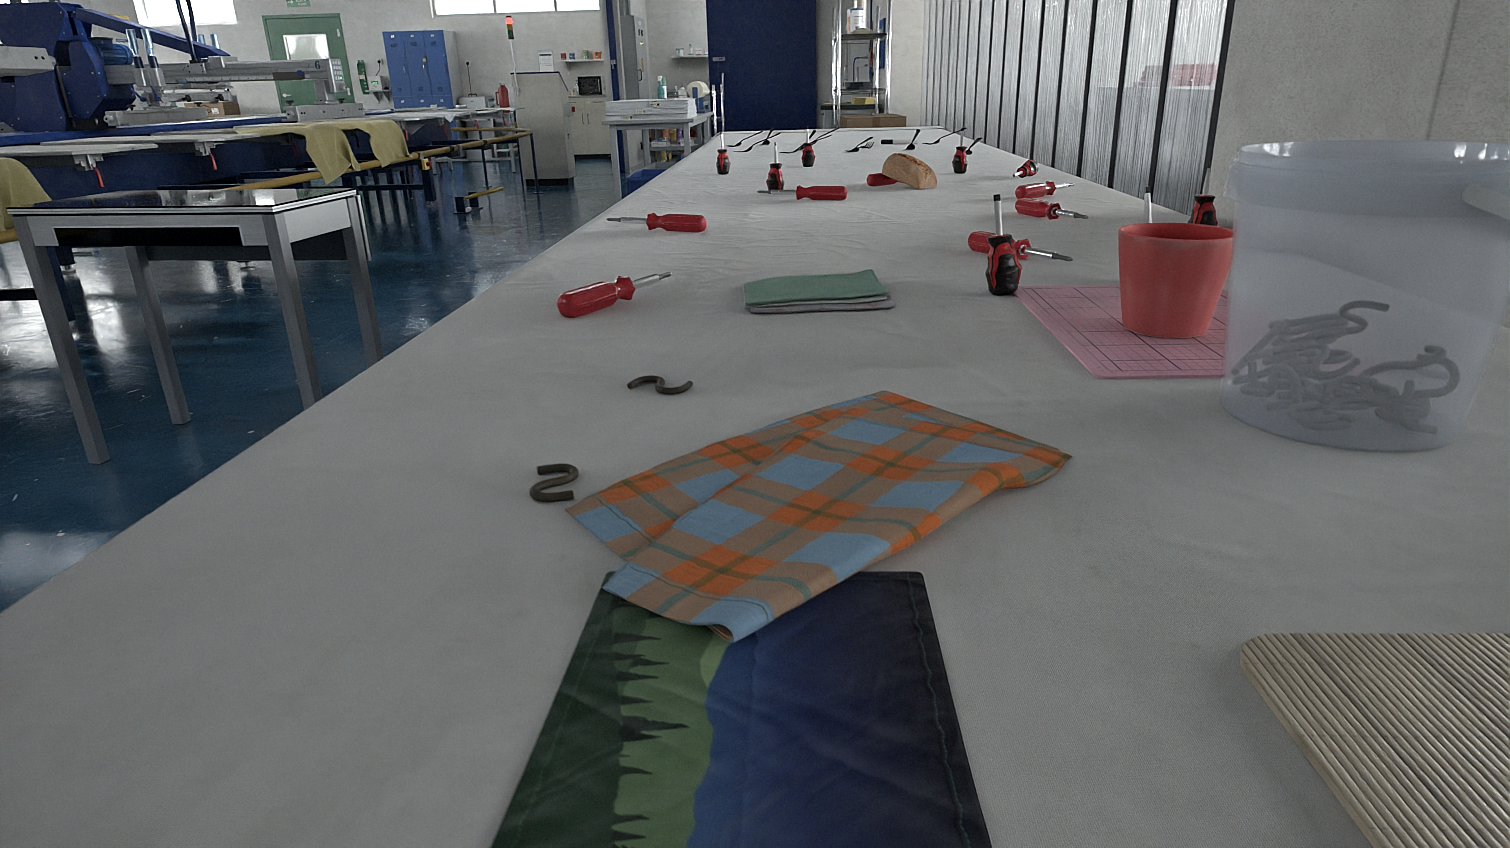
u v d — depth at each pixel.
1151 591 0.458
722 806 0.328
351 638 0.437
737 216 1.770
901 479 0.577
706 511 0.545
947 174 2.410
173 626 0.450
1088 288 1.085
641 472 0.613
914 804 0.326
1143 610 0.443
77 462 2.816
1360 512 0.531
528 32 13.701
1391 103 1.176
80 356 3.976
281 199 2.528
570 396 0.770
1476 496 0.549
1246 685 0.386
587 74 13.881
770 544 0.504
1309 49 1.365
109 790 0.344
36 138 4.728
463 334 0.969
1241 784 0.334
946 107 6.681
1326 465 0.595
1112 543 0.506
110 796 0.341
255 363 3.802
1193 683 0.389
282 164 6.078
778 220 1.707
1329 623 0.426
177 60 14.044
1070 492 0.569
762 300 1.022
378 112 8.543
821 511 0.540
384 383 0.814
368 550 0.519
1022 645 0.416
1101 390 0.746
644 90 12.038
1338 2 1.290
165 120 5.158
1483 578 0.460
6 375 3.730
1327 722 0.356
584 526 0.541
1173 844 0.308
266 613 0.461
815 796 0.331
